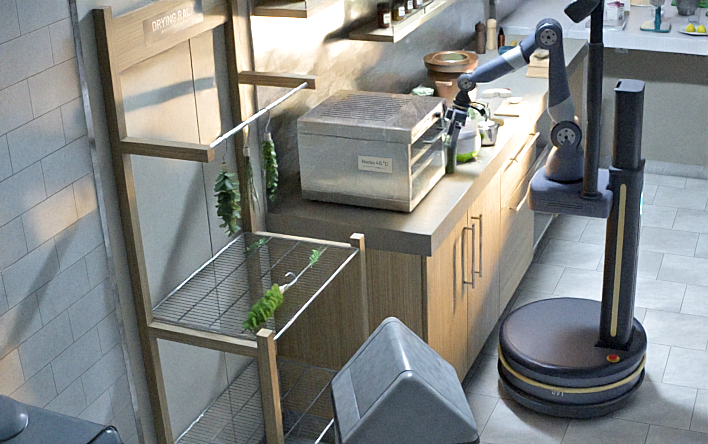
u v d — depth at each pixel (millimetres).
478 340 4063
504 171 4119
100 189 2594
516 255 4502
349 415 2772
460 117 3622
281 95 3457
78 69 2448
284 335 3656
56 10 2339
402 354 2742
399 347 2775
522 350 3849
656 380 4060
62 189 2451
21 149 2291
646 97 5878
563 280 4887
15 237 2309
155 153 2561
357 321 3309
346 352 3577
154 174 2822
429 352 2933
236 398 3443
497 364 4065
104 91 2547
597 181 3511
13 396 2360
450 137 3721
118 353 2759
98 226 2608
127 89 2651
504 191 4158
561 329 3976
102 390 2705
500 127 4164
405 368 2678
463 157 3808
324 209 3475
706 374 4075
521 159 4371
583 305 4141
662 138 5938
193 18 2863
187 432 3159
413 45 4605
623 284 3713
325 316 3549
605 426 3798
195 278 3100
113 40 2505
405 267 3341
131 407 2847
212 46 3023
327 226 3396
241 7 3152
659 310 4575
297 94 3570
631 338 3872
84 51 2461
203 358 3202
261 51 3286
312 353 3639
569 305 4147
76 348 2577
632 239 3638
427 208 3445
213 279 3036
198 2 2876
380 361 2802
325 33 3721
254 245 3227
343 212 3445
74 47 2422
